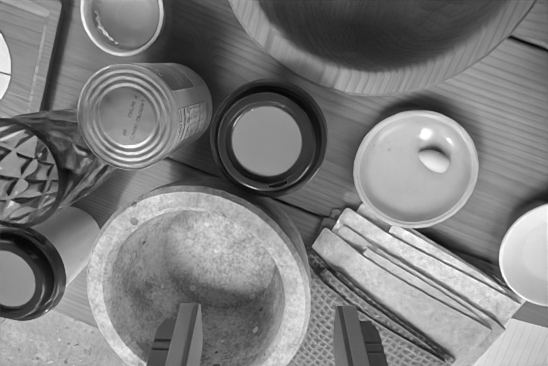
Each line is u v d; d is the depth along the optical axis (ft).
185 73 1.328
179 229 1.419
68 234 1.418
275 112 1.082
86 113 1.158
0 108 1.511
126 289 1.294
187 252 1.437
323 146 1.104
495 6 1.069
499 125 1.347
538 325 1.474
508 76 1.313
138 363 1.238
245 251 1.411
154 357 0.516
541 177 1.366
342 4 1.271
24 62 1.463
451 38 1.123
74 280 1.663
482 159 1.376
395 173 1.396
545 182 1.368
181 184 1.143
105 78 1.130
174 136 1.142
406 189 1.401
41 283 1.264
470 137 1.366
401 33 1.225
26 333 4.234
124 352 1.236
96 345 4.163
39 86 1.430
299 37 1.176
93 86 1.139
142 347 1.252
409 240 1.413
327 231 1.462
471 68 1.321
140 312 1.323
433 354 1.414
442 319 1.420
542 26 1.272
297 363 1.516
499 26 1.064
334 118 1.405
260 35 1.139
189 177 1.512
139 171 1.530
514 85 1.316
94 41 1.314
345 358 0.509
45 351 4.254
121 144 1.163
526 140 1.347
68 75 1.485
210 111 1.428
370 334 0.548
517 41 1.293
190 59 1.421
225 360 1.278
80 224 1.505
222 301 1.458
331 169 1.443
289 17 1.204
